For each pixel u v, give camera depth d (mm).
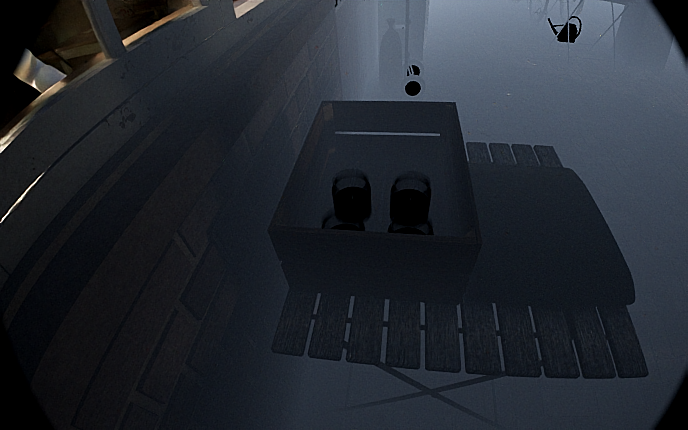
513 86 2680
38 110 253
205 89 462
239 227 591
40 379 185
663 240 1451
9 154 217
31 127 236
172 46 411
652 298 1250
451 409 1047
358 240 448
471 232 435
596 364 451
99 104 309
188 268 441
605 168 1861
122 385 320
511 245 564
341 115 740
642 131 2135
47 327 206
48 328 206
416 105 697
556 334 492
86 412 268
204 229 480
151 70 378
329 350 503
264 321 741
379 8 2559
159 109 401
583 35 3702
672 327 1141
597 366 449
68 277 237
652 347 1103
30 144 237
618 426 933
